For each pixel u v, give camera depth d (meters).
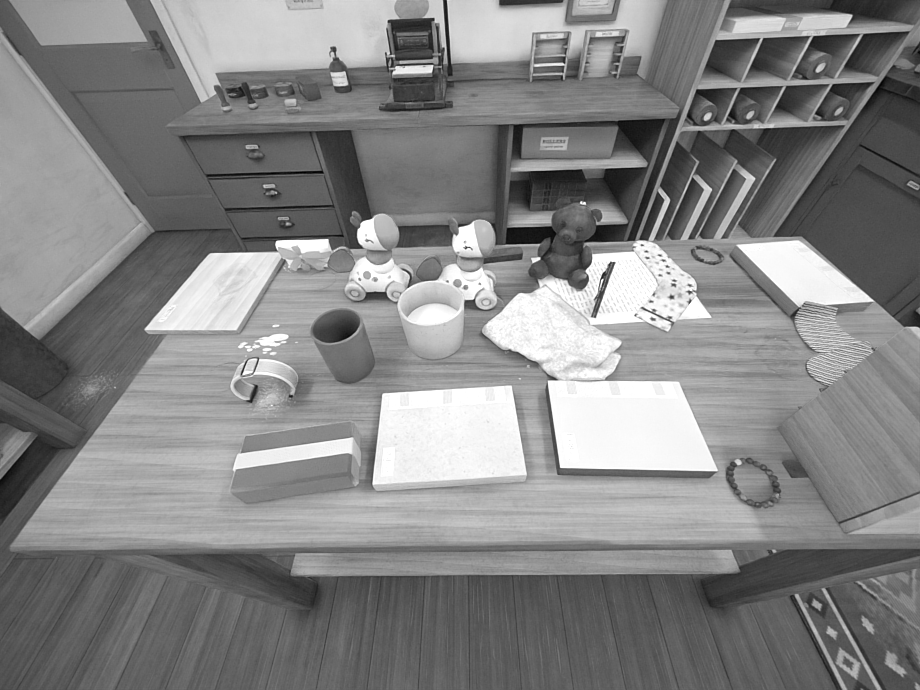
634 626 1.053
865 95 1.549
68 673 1.025
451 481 0.468
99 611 1.118
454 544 0.438
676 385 0.547
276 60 1.865
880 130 1.558
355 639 1.053
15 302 1.828
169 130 1.570
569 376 0.584
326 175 1.745
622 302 0.707
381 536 0.444
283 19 1.746
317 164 1.706
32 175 1.912
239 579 0.768
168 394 0.596
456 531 0.445
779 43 1.536
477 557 0.986
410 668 1.008
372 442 0.528
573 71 1.872
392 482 0.463
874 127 1.581
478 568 0.969
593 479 0.482
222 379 0.613
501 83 1.838
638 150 1.817
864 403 0.405
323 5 1.709
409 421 0.521
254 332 0.685
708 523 0.442
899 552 0.592
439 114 1.550
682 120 1.614
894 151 1.509
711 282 0.739
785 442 0.508
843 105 1.573
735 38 1.403
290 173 1.755
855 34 1.414
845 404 0.425
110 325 1.970
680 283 0.734
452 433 0.506
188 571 0.638
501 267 0.794
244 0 1.697
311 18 1.744
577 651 1.020
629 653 1.014
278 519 0.461
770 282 0.703
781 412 0.539
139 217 2.510
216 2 1.702
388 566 0.979
